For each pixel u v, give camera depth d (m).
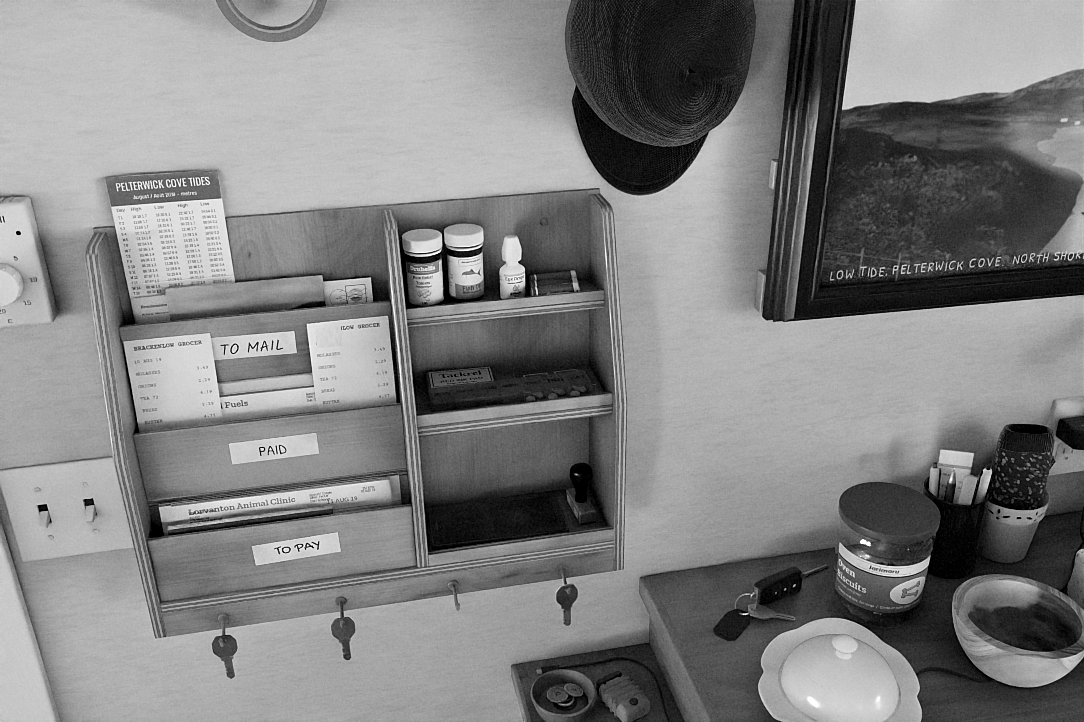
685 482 1.245
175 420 1.012
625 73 0.899
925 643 1.169
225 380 1.020
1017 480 1.259
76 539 1.101
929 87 1.036
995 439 1.318
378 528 1.046
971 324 1.233
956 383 1.267
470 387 1.064
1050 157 1.101
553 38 0.986
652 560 1.286
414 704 1.305
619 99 0.914
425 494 1.168
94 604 1.146
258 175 0.983
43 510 1.083
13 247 0.941
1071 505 1.397
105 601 1.147
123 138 0.944
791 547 1.324
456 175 1.024
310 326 1.012
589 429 1.172
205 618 1.044
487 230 1.049
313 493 1.045
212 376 1.007
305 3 0.927
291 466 1.036
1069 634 1.118
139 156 0.953
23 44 0.894
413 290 1.015
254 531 1.018
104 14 0.897
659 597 1.251
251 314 0.999
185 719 1.240
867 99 1.028
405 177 1.014
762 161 1.086
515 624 1.283
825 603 1.235
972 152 1.079
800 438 1.253
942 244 1.120
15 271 0.947
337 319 1.018
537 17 0.975
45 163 0.939
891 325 1.210
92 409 1.048
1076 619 1.110
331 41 0.945
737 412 1.217
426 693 1.301
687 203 1.089
